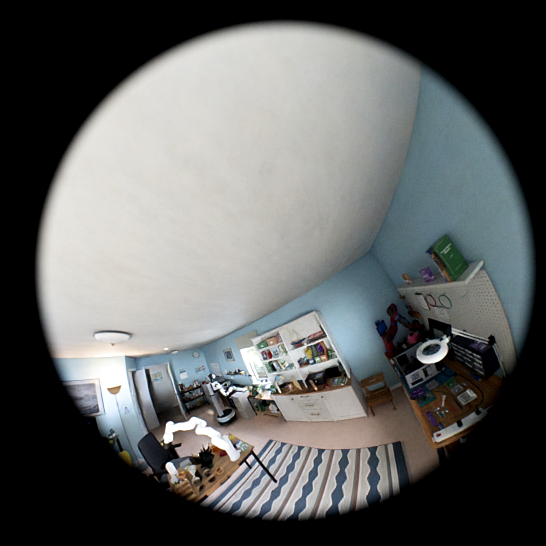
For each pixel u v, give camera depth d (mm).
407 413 451
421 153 201
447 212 254
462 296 288
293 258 751
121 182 77
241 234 404
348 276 1800
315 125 167
